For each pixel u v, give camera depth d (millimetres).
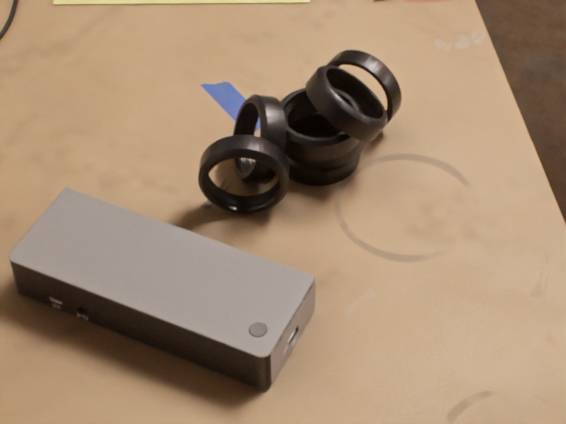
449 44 950
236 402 720
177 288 735
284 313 721
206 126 888
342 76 840
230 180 849
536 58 2091
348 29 965
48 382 731
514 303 769
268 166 788
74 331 758
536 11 2182
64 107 904
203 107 902
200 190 842
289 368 736
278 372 731
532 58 2091
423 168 855
